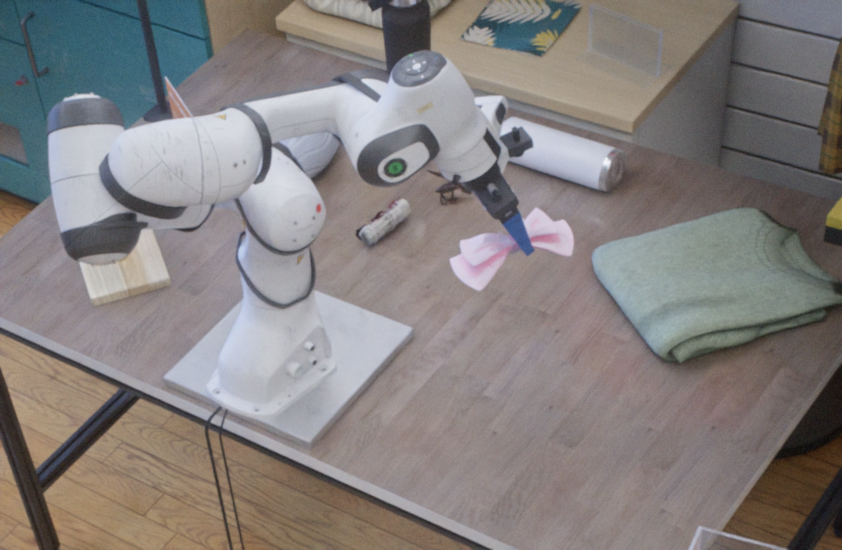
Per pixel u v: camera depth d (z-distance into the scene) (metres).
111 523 3.476
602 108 3.000
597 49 3.125
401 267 2.780
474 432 2.498
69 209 2.130
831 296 2.555
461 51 3.181
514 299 2.689
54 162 2.137
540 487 2.406
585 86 3.052
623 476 2.400
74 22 3.556
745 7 3.177
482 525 2.370
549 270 2.726
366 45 3.241
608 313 2.637
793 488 3.305
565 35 3.170
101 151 2.119
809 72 3.186
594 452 2.439
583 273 2.710
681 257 2.629
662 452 2.422
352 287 2.761
